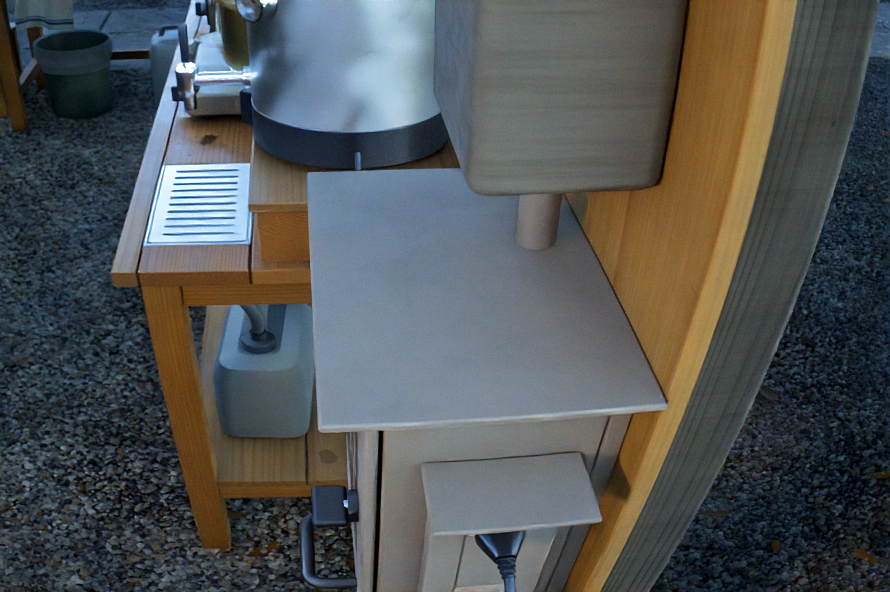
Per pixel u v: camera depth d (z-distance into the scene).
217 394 1.468
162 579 1.451
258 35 1.161
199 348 2.101
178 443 1.361
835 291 2.194
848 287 2.208
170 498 1.659
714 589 1.352
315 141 1.182
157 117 1.618
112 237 2.553
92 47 3.140
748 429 1.755
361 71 1.126
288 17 1.111
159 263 1.198
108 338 2.132
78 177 2.884
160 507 1.634
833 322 2.089
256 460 1.467
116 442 1.802
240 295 1.218
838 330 2.053
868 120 3.149
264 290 1.215
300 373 1.450
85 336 2.141
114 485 1.684
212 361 1.716
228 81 1.242
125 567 1.476
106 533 1.560
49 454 1.759
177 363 1.270
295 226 1.172
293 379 1.440
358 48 1.110
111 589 1.423
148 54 3.485
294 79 1.150
